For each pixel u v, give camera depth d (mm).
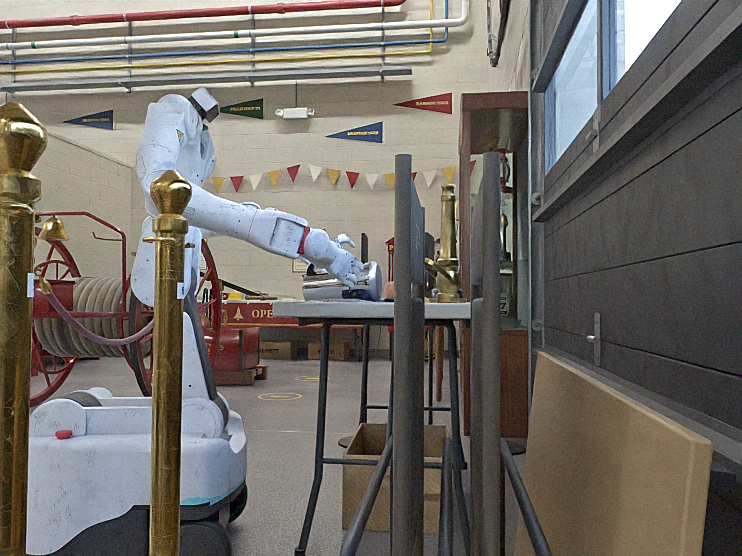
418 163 7878
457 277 1665
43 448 1510
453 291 1663
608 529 677
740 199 907
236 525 1943
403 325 730
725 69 943
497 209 722
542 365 1249
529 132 2895
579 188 1942
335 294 1721
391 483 1234
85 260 7341
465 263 3296
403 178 736
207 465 1478
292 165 8103
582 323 1977
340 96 8050
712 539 1000
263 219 1344
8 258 672
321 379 1744
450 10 7895
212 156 1962
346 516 1916
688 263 1103
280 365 6709
